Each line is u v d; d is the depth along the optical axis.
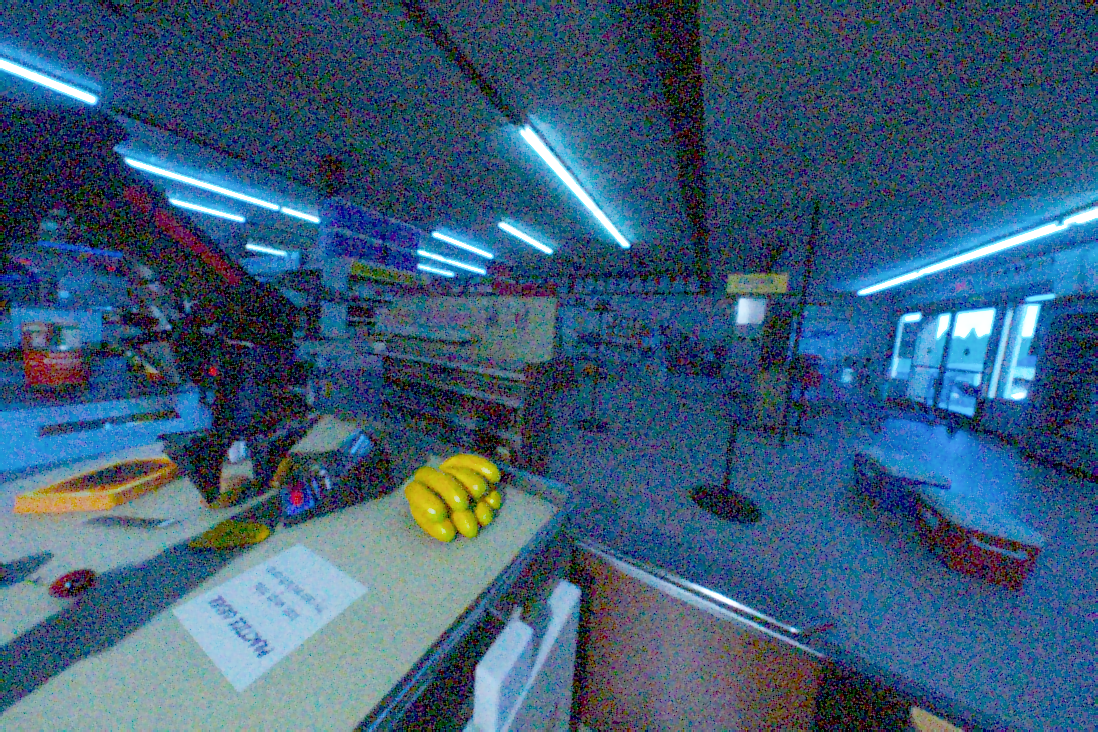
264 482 0.383
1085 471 3.091
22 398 0.786
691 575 1.418
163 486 0.459
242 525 0.382
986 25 1.414
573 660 0.353
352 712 0.214
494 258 6.156
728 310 9.706
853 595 1.374
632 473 2.432
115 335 0.368
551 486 0.499
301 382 0.480
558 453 2.717
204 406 0.832
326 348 0.774
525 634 0.247
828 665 0.322
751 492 2.268
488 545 0.388
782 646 0.342
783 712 0.348
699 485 2.283
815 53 1.608
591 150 3.962
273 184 5.821
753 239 4.476
